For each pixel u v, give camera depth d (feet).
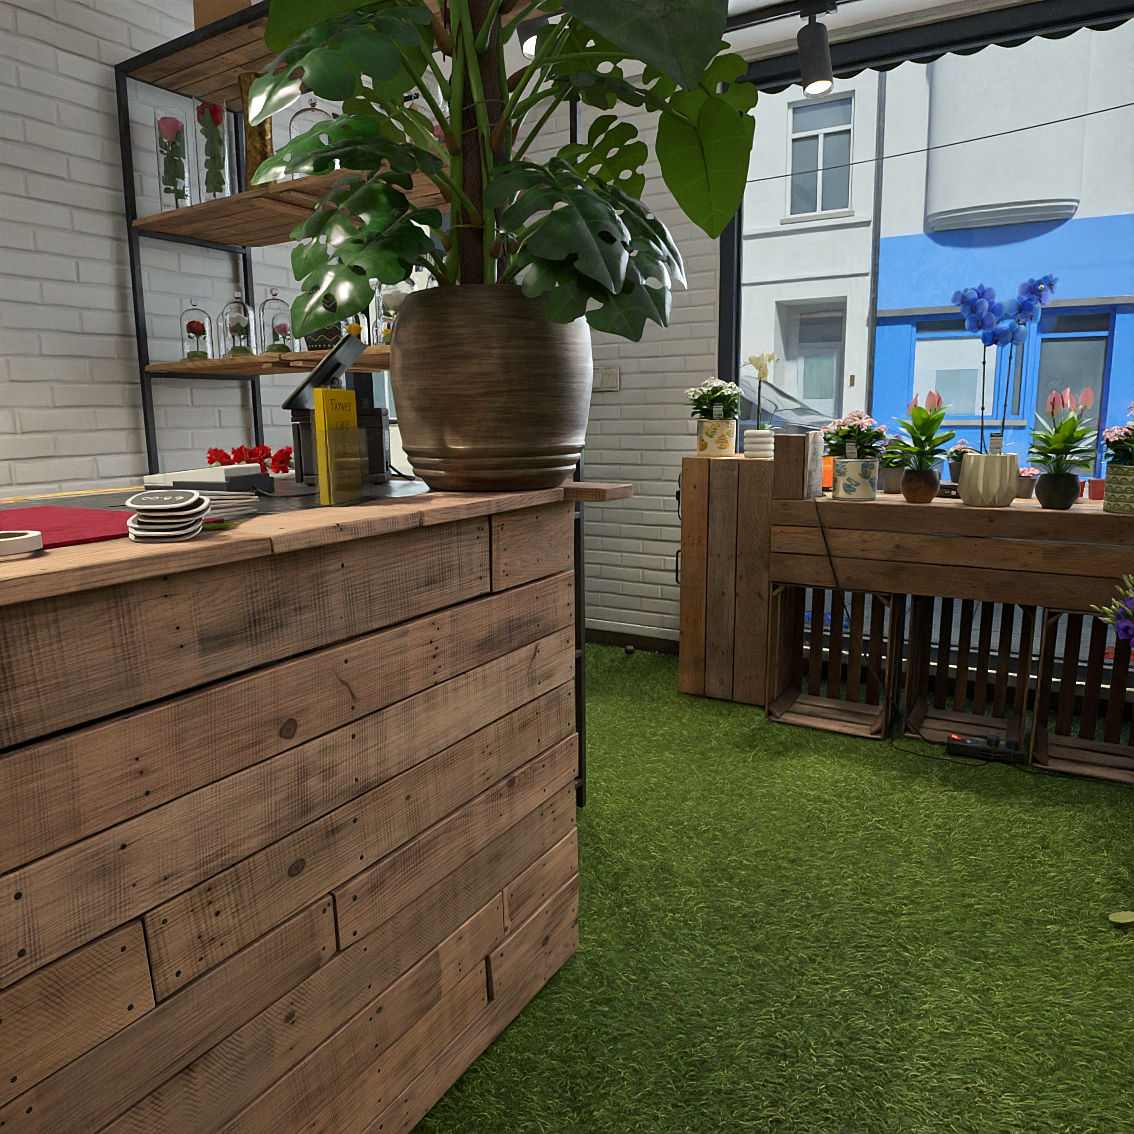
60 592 2.120
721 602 9.401
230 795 2.755
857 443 8.298
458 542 3.727
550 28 4.347
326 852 3.170
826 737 8.528
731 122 4.232
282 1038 3.039
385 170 5.581
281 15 3.742
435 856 3.746
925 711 8.923
